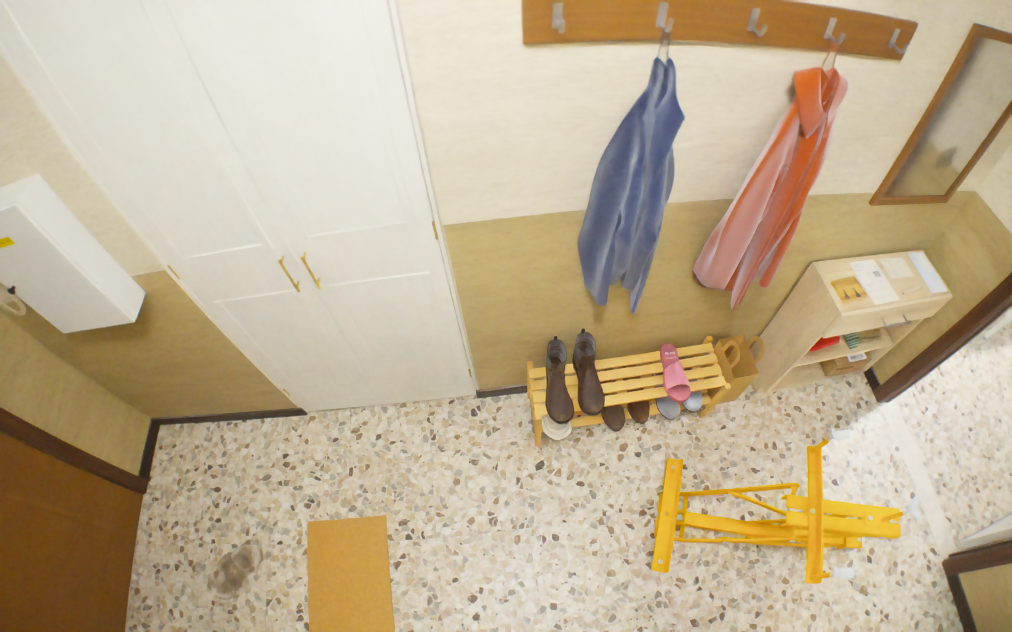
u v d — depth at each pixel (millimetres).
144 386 1785
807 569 1263
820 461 1440
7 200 794
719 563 1711
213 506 1882
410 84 909
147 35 683
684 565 1720
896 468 1859
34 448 1292
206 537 1794
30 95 692
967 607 1369
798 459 1942
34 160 816
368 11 762
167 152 912
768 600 1598
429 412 2168
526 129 1044
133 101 787
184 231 1120
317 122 942
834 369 2018
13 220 809
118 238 1085
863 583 1578
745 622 1558
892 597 1519
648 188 1071
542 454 2036
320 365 1802
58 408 1455
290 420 2147
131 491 1804
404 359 1840
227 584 1677
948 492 1748
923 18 810
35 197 841
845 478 1864
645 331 1902
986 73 918
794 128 985
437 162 1089
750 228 1209
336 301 1471
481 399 2201
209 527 1822
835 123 1088
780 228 1216
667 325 1886
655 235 1166
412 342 1742
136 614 1551
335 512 1890
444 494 1941
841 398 2102
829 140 1114
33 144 783
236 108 866
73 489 1449
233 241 1186
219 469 1990
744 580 1659
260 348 1641
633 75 949
